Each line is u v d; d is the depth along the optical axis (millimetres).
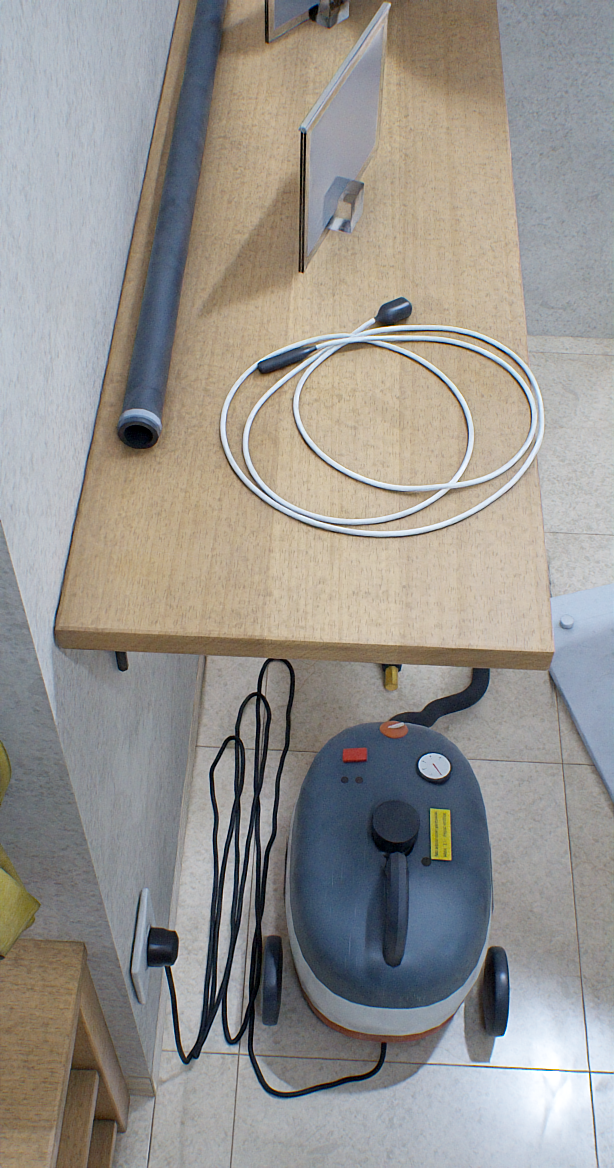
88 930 1056
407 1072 1451
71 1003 1035
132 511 820
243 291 952
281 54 1148
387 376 899
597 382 2136
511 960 1533
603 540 1929
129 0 940
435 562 799
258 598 780
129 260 972
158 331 886
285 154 1056
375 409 880
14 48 622
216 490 832
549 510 1964
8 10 608
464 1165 1393
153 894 1331
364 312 940
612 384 2134
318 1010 1434
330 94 876
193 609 774
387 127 1082
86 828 918
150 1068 1374
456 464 850
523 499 832
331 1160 1393
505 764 1694
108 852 1023
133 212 1003
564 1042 1475
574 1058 1464
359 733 1487
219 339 919
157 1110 1422
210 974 1510
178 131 1032
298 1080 1444
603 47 1781
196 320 931
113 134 900
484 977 1480
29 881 983
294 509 820
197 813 1643
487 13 1196
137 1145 1399
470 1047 1470
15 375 653
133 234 994
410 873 1365
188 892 1578
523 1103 1433
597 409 2098
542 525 820
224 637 763
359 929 1337
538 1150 1403
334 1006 1368
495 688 1766
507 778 1681
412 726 1502
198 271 965
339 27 1177
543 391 2121
